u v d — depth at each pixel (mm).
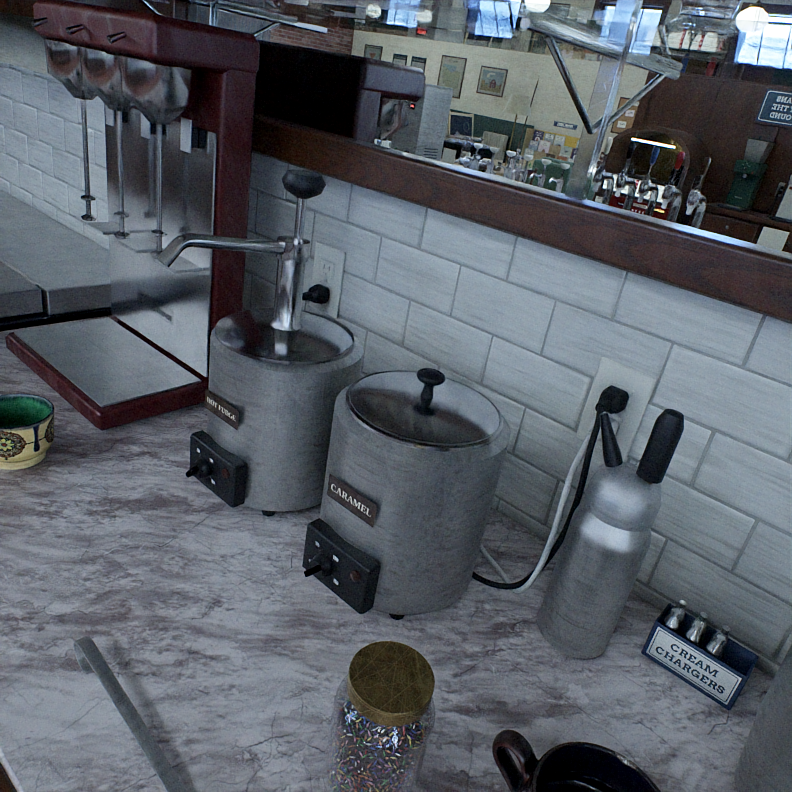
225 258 983
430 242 917
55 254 1452
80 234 1640
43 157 1676
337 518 699
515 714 634
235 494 805
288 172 733
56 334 1124
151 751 528
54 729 547
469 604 760
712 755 629
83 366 1035
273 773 544
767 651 738
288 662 646
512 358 872
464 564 717
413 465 625
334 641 679
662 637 711
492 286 866
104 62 869
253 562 765
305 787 537
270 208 1129
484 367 909
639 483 631
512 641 719
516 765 552
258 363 752
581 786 570
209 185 930
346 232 1022
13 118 1745
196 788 523
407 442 628
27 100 1659
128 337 1160
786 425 670
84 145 1025
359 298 1037
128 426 984
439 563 688
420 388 716
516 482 917
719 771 614
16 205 1764
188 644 646
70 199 1630
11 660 598
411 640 697
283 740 571
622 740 627
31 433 824
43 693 574
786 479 683
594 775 567
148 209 1055
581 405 822
